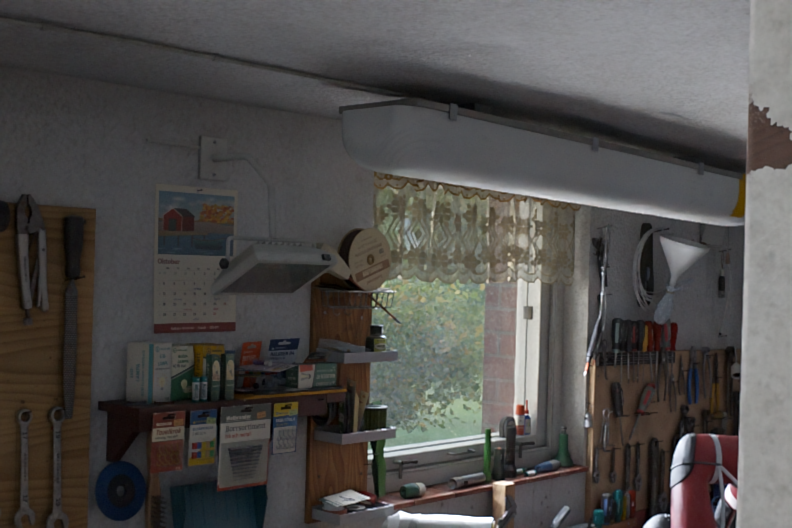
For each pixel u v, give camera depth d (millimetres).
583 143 2467
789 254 387
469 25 1570
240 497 2407
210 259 2354
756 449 393
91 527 2156
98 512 2167
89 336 2120
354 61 1880
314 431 2561
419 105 2067
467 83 2066
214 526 2344
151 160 2244
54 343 2066
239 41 1738
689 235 3850
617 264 3516
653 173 2687
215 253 2364
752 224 396
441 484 3028
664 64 1799
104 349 2172
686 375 3807
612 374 3465
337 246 2625
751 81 398
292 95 2268
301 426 2552
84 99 2130
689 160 2978
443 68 1921
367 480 2834
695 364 3828
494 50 1749
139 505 2206
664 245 3505
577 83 2029
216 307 2366
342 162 2633
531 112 2406
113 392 2188
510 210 3148
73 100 2113
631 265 3577
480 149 2208
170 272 2279
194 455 2136
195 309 2328
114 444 2157
